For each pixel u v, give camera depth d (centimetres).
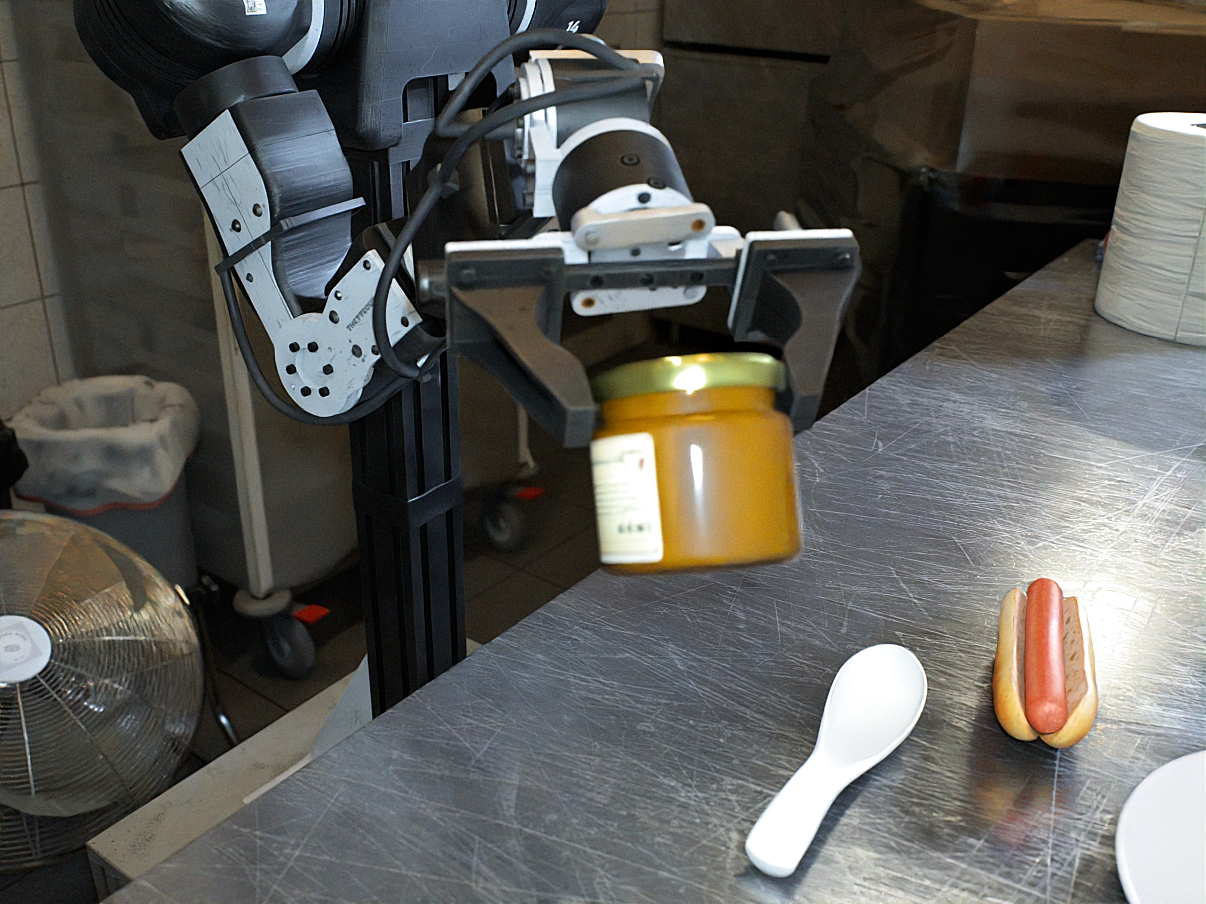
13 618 135.0
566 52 52.5
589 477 272.8
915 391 97.0
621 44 310.3
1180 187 106.3
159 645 178.8
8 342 193.5
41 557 148.7
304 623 213.3
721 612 64.9
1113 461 85.1
